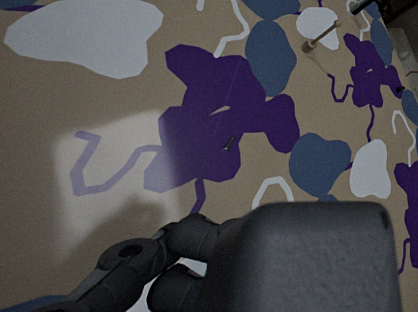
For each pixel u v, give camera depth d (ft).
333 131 1.361
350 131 1.443
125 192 0.751
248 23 1.267
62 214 0.659
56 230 0.643
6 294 0.565
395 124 1.747
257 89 1.161
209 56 1.073
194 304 0.332
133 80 0.868
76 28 0.821
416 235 1.473
